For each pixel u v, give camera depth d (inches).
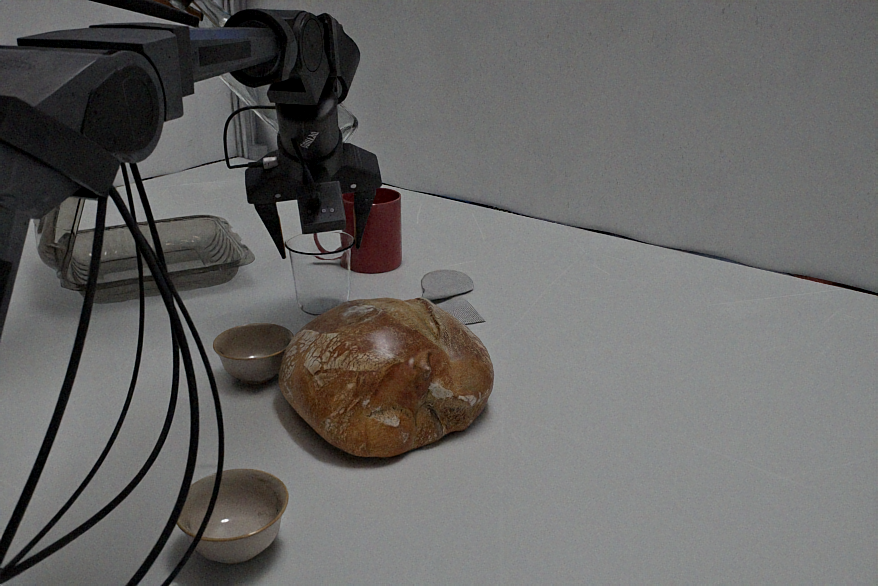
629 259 44.16
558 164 48.51
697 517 24.34
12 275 14.62
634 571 22.23
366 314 28.29
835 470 26.57
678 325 36.57
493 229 48.59
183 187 56.30
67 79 14.94
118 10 53.43
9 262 14.52
